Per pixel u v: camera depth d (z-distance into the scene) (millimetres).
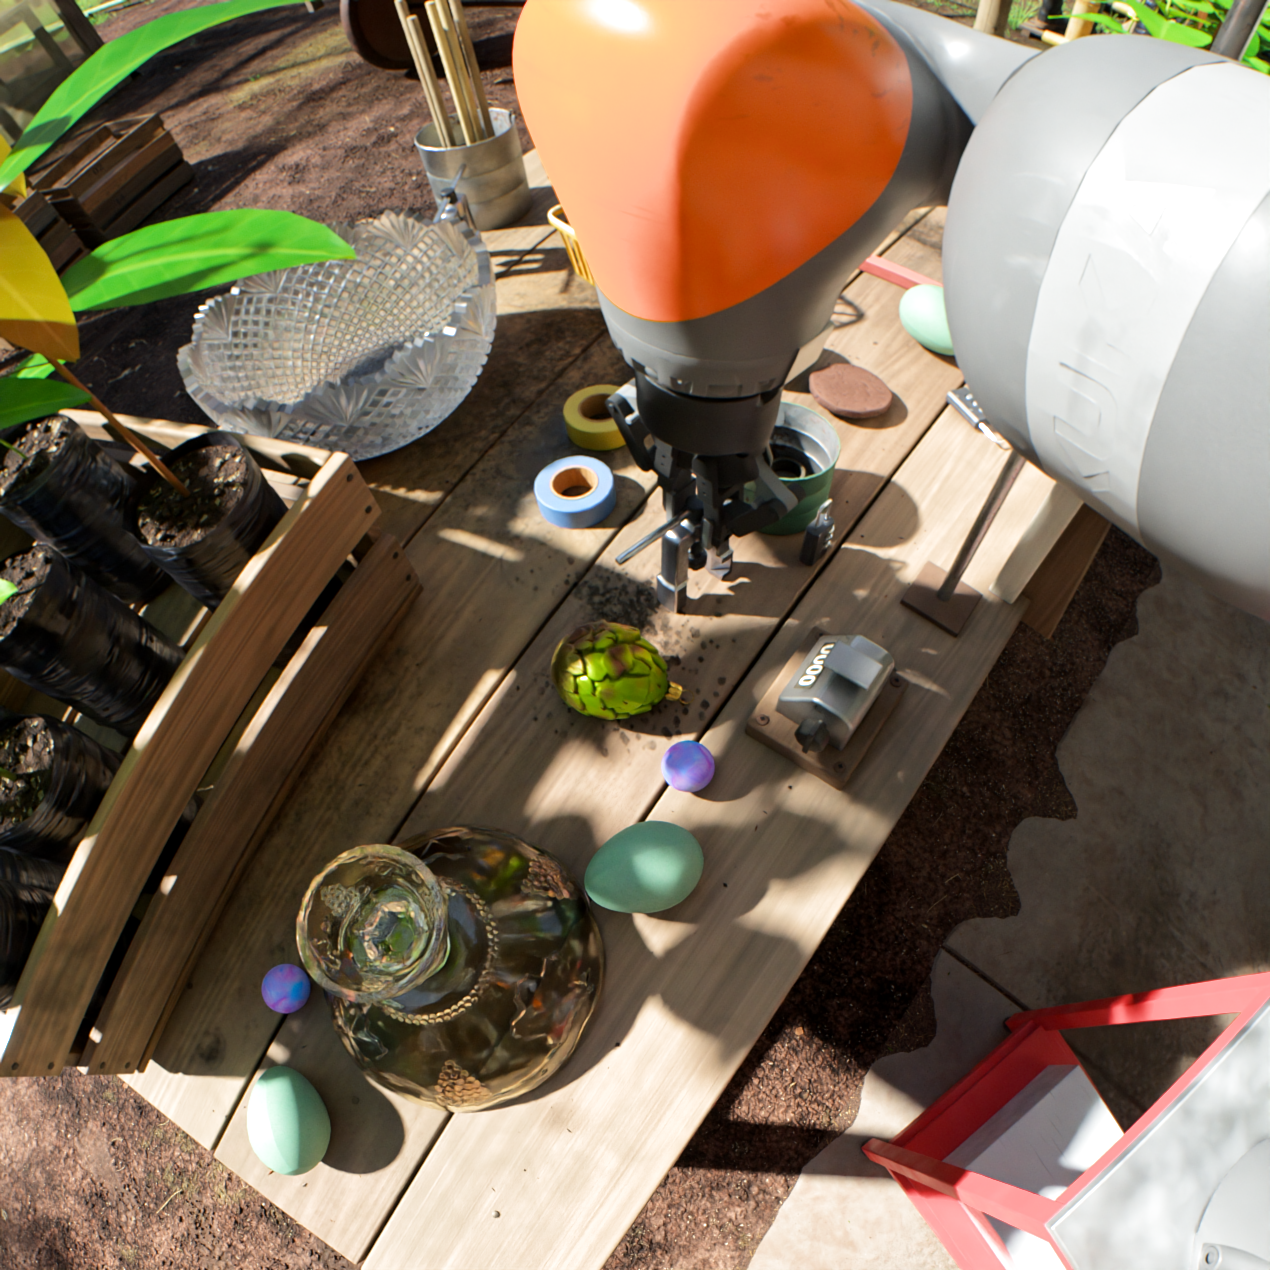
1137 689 1137
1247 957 1159
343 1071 555
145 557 466
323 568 399
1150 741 1146
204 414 1299
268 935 553
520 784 522
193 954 539
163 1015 546
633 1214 539
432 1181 554
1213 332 62
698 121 97
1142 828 1168
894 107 91
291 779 520
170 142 1018
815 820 500
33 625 353
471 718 523
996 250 80
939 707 480
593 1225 543
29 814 359
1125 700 1144
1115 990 1205
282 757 494
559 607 513
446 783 528
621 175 124
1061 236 68
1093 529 355
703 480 341
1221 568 107
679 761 473
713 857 511
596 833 519
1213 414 76
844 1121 1294
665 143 106
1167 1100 572
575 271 464
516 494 499
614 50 79
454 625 516
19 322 144
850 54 73
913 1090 1270
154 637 458
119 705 466
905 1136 1150
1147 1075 1209
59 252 1137
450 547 510
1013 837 1208
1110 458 105
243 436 349
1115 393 89
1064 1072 1016
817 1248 1313
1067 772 1179
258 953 555
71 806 373
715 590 491
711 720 508
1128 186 51
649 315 198
